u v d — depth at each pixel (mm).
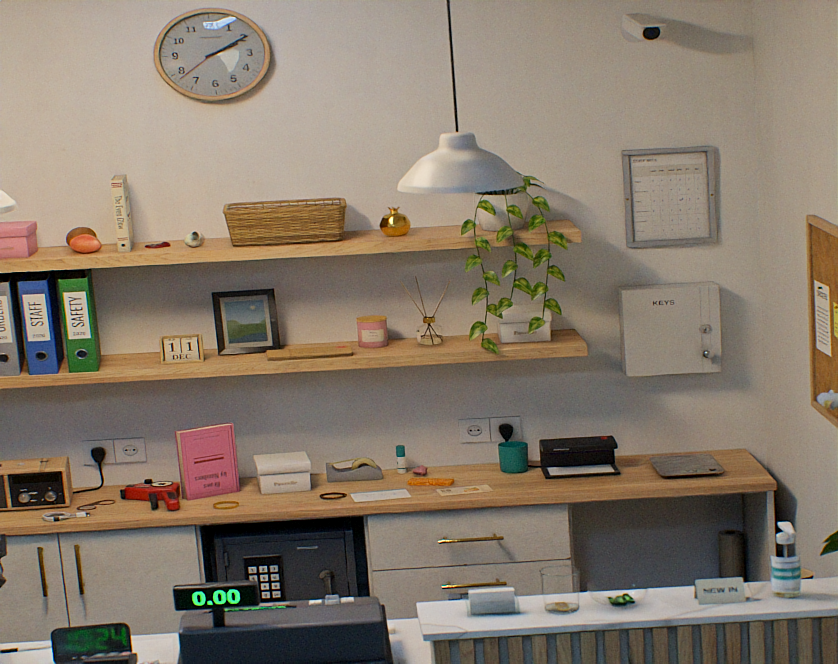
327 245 5769
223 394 6124
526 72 5938
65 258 5735
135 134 5917
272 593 5922
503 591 4260
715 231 6070
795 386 5807
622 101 5975
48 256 5782
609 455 6093
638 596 4343
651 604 4287
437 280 6076
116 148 5924
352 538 5904
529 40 5916
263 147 5948
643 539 6286
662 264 6103
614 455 6096
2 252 5779
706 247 6098
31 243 5828
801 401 5750
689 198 6051
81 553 5813
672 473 5939
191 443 5918
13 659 4659
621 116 5986
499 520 5861
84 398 6103
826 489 5551
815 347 5465
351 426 6172
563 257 6080
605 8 5905
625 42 5933
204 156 5945
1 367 5807
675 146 6017
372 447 6192
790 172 5637
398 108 5942
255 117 5925
